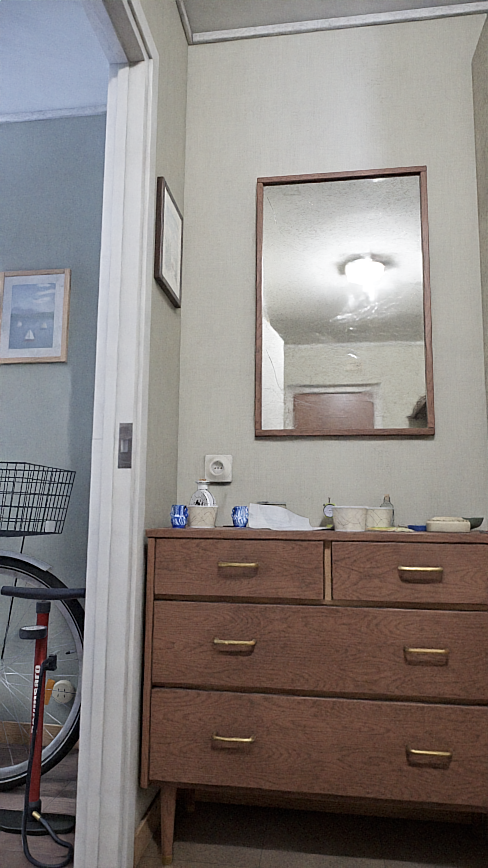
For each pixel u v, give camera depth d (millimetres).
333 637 1349
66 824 1534
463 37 1885
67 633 2128
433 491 1718
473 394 1737
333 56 1943
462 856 1435
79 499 2187
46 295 2297
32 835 1505
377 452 1756
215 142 1965
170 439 1757
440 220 1819
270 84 1963
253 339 1857
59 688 2086
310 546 1383
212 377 1861
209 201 1940
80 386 2245
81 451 2211
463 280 1785
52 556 2174
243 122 1959
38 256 2343
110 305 1439
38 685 1527
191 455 1838
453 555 1334
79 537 2168
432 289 1795
